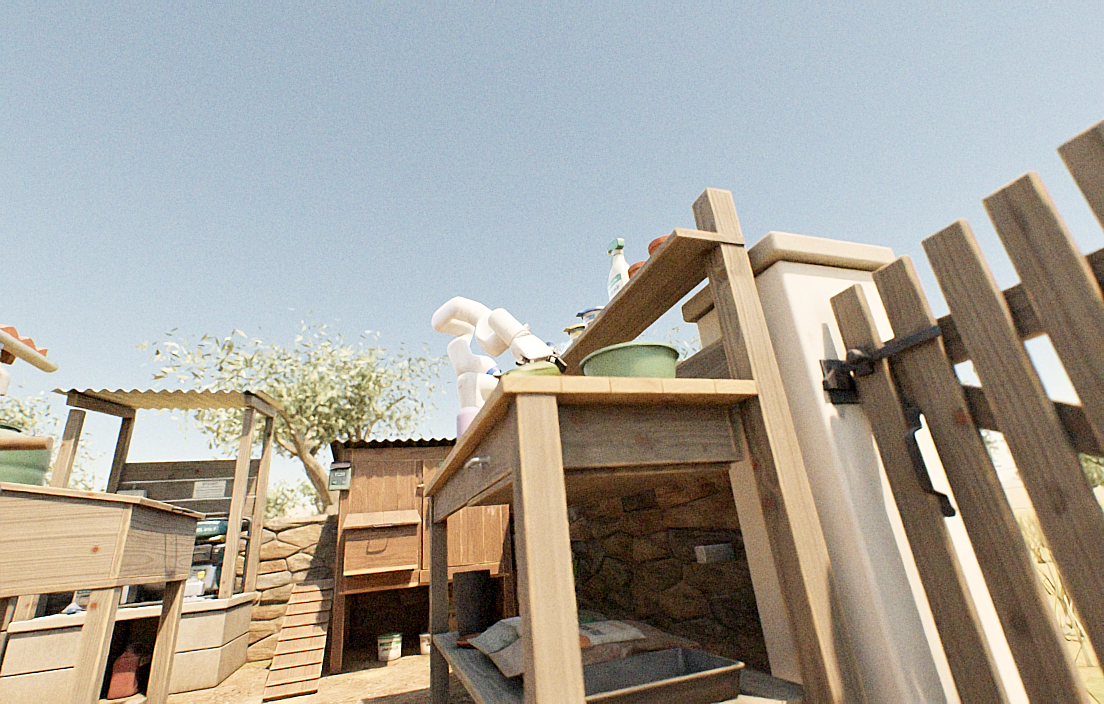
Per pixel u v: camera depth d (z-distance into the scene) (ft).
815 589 2.925
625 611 6.169
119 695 8.944
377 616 12.374
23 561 4.276
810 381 3.416
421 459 11.154
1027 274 2.499
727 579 4.439
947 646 2.790
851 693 2.755
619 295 4.493
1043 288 2.436
